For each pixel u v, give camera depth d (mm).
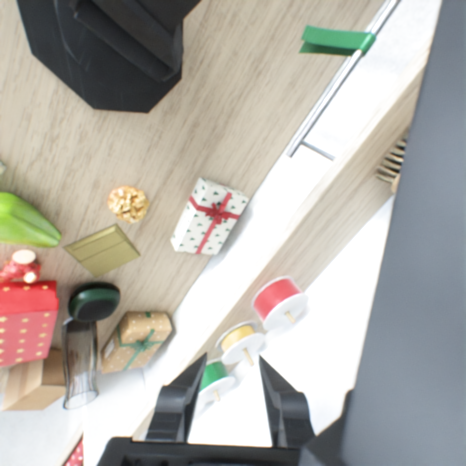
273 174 647
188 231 580
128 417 782
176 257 686
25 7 295
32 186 416
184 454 136
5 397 597
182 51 271
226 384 498
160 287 732
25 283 510
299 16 452
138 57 268
